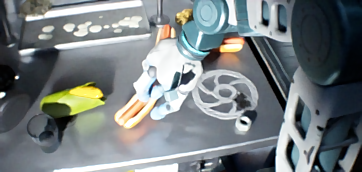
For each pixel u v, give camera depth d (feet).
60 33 3.318
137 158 2.435
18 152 2.408
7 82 2.790
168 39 2.164
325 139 1.208
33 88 2.840
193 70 2.144
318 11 0.974
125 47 3.221
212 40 1.993
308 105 1.155
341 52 0.908
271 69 3.132
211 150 2.511
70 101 2.541
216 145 2.531
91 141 2.514
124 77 2.963
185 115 2.711
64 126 2.593
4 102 2.193
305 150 1.204
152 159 2.440
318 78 1.036
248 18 1.621
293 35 1.151
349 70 0.939
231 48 3.139
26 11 2.993
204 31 1.871
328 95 1.042
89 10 3.558
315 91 1.100
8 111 2.256
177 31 3.402
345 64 0.919
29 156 2.393
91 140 2.520
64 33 3.319
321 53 0.992
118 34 3.325
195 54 2.034
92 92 2.620
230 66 3.096
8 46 3.190
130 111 2.560
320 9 0.963
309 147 1.181
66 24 3.415
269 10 1.394
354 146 1.267
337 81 0.980
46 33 3.315
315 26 1.001
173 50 2.099
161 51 2.145
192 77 2.160
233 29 1.885
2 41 3.220
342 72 0.940
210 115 2.718
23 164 2.343
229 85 2.929
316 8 0.982
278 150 1.429
